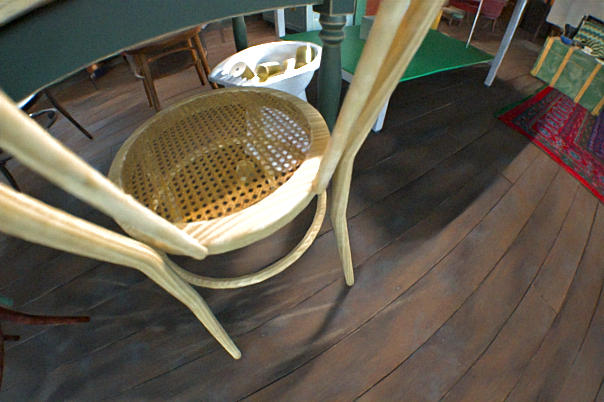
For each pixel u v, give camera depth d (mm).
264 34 2198
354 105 208
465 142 1083
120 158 370
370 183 922
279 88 691
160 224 181
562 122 1274
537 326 540
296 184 320
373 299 654
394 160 999
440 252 732
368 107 266
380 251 747
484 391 460
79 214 858
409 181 925
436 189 897
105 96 1576
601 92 1279
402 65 216
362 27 1322
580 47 1599
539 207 823
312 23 1825
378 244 763
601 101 1305
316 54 810
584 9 2081
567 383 412
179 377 522
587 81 1353
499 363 498
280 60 896
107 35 282
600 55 1440
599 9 1883
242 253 755
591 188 872
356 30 1509
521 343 520
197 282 389
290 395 506
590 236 709
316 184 308
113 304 635
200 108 451
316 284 690
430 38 1493
